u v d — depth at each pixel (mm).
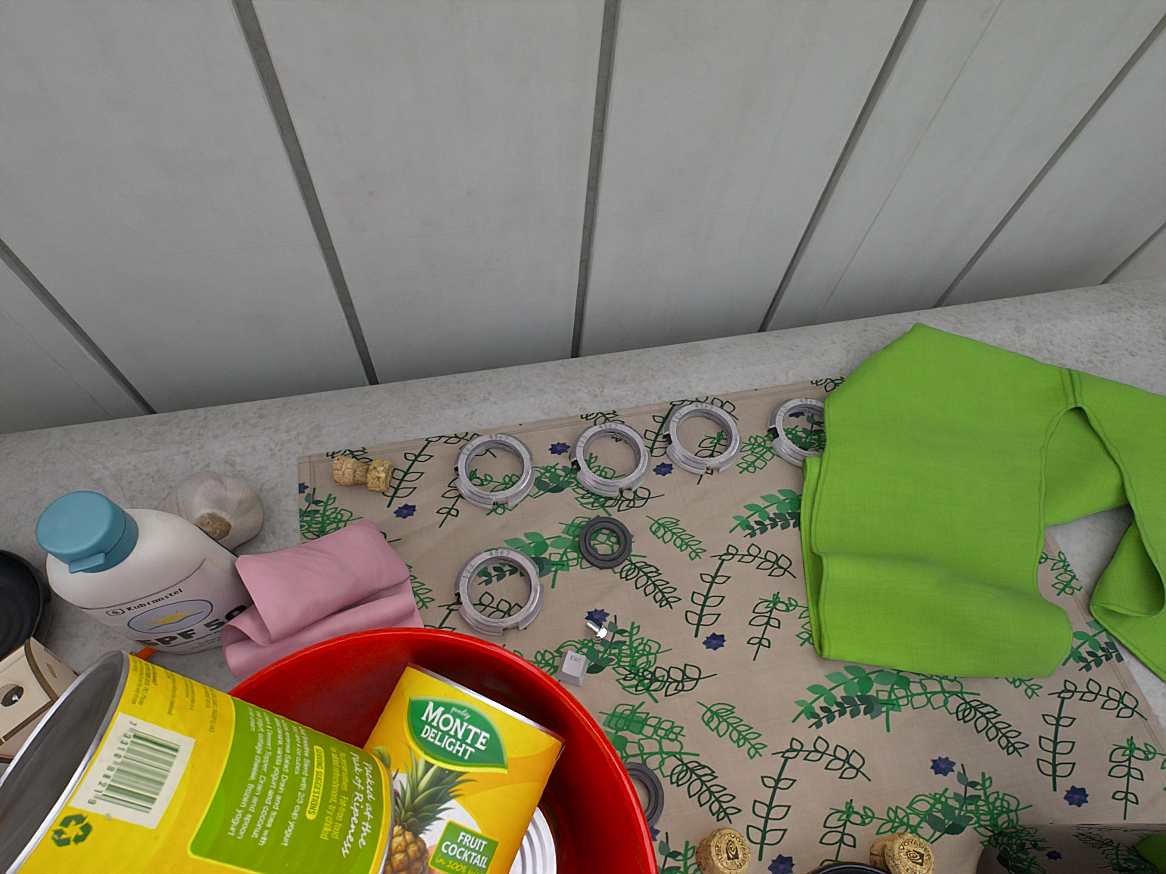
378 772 262
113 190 461
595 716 453
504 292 620
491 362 707
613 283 639
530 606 471
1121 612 490
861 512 522
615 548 507
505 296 625
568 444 544
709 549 510
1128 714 473
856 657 466
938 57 501
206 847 206
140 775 199
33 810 196
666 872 415
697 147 525
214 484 457
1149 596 497
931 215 648
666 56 456
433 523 508
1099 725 469
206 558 374
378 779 259
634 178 538
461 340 667
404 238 544
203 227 499
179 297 551
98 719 205
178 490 458
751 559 509
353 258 551
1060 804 445
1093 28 508
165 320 569
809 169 567
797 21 454
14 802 212
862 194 605
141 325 569
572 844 410
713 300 692
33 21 371
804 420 566
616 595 490
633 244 600
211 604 401
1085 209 688
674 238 604
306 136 454
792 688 468
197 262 525
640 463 526
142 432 534
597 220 569
